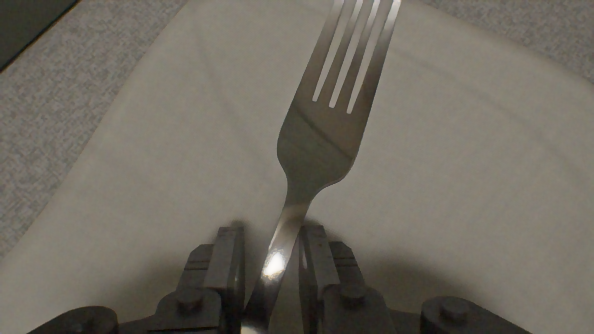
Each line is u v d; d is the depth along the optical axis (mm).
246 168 150
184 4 162
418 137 156
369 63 159
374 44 162
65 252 140
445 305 85
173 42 157
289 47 160
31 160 146
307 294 104
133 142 149
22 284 137
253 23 161
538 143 158
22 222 142
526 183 155
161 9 161
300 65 159
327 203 149
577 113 161
